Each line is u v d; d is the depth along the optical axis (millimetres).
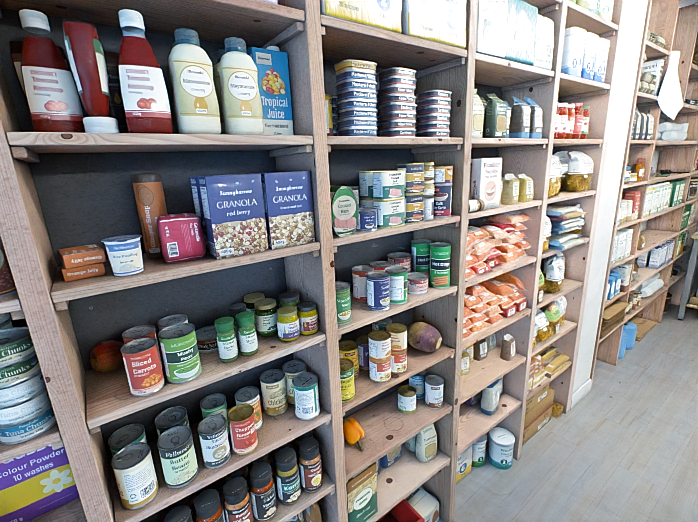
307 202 871
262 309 939
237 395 979
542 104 1477
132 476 747
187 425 900
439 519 1618
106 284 641
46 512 766
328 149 873
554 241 1736
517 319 1616
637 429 2090
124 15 605
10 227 549
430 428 1479
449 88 1167
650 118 2213
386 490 1358
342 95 919
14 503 728
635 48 1864
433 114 1082
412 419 1361
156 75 640
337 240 932
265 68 820
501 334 1842
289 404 1082
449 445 1484
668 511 1606
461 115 1150
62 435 641
